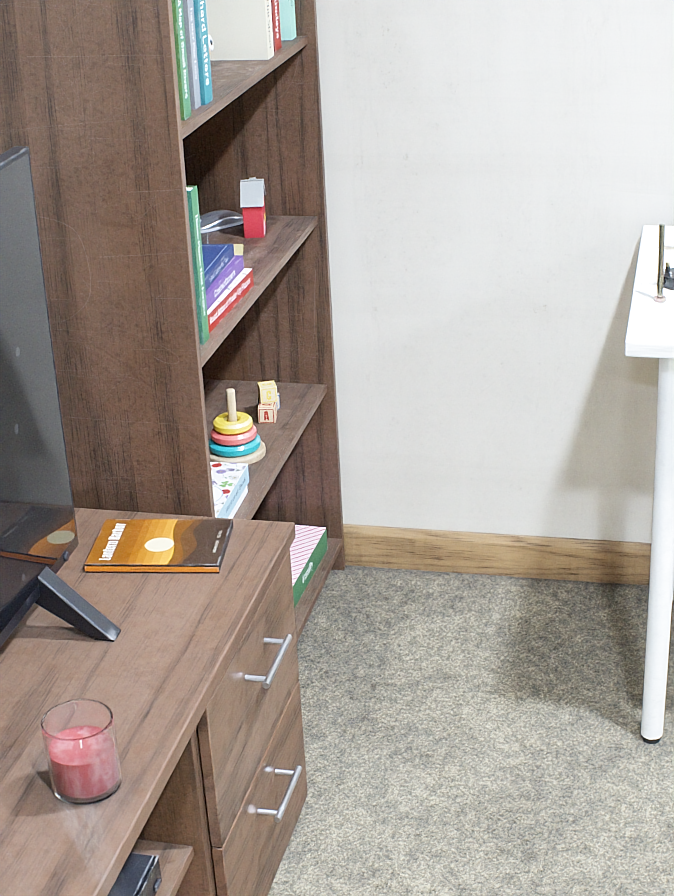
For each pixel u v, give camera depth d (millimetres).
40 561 1965
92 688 1883
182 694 1864
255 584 2098
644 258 2619
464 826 2459
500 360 2994
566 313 2922
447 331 2993
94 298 2208
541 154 2800
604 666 2859
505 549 3157
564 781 2551
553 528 3125
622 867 2343
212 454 2760
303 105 2824
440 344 3008
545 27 2697
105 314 2215
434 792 2544
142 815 1666
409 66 2784
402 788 2559
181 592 2087
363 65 2802
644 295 2451
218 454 2746
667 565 2475
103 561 2147
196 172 2928
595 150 2773
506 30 2715
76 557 2190
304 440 3125
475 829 2450
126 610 2050
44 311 1934
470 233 2897
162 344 2216
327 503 3176
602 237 2841
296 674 2355
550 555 3139
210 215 2874
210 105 2256
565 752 2624
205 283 2378
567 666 2866
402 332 3015
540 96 2753
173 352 2217
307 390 3035
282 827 2319
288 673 2306
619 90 2716
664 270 2476
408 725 2723
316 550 3084
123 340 2227
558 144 2784
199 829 1979
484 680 2839
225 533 2206
